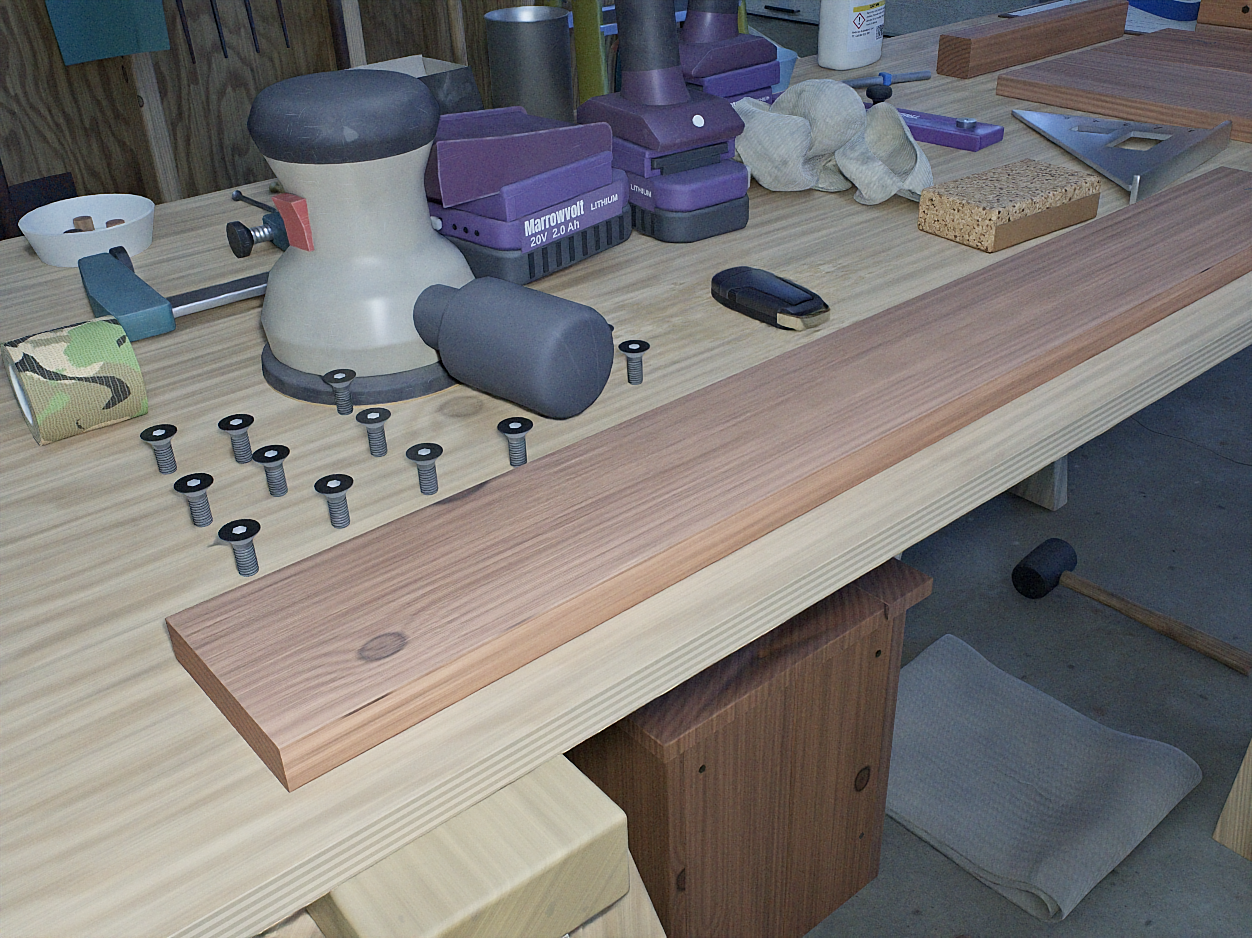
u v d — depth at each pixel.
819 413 0.537
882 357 0.586
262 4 2.230
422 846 0.375
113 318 0.574
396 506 0.515
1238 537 1.844
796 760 1.092
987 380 0.561
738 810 1.058
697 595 0.454
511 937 0.370
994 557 1.817
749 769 1.045
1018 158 0.934
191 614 0.421
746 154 0.836
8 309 0.724
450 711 0.402
